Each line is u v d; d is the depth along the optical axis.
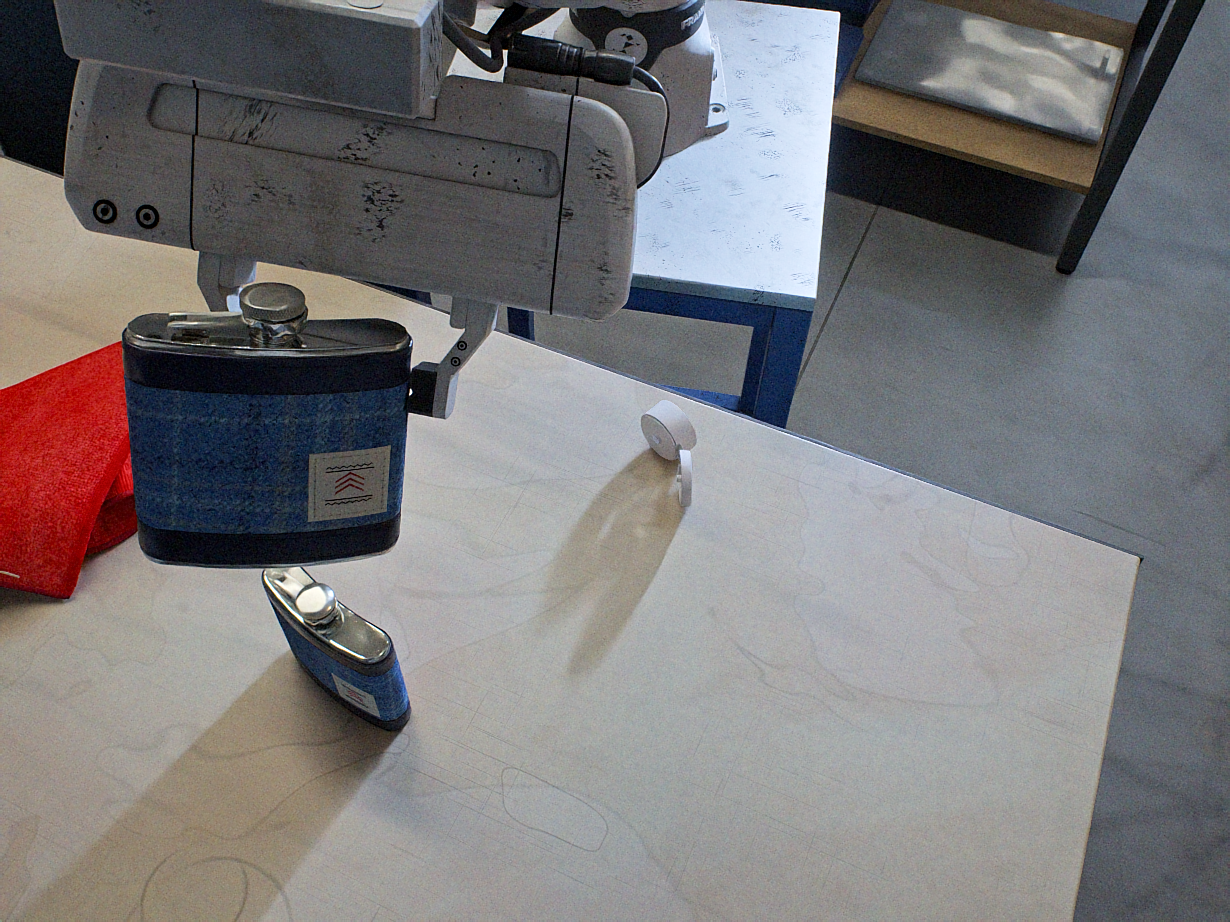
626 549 0.782
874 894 0.646
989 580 0.773
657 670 0.727
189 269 0.935
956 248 2.114
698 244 0.976
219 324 0.377
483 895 0.641
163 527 0.412
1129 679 1.590
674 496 0.809
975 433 1.849
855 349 1.955
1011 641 0.746
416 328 0.901
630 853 0.657
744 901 0.642
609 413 0.854
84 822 0.660
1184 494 1.785
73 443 0.763
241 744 0.691
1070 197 2.210
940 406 1.882
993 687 0.726
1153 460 1.825
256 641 0.733
